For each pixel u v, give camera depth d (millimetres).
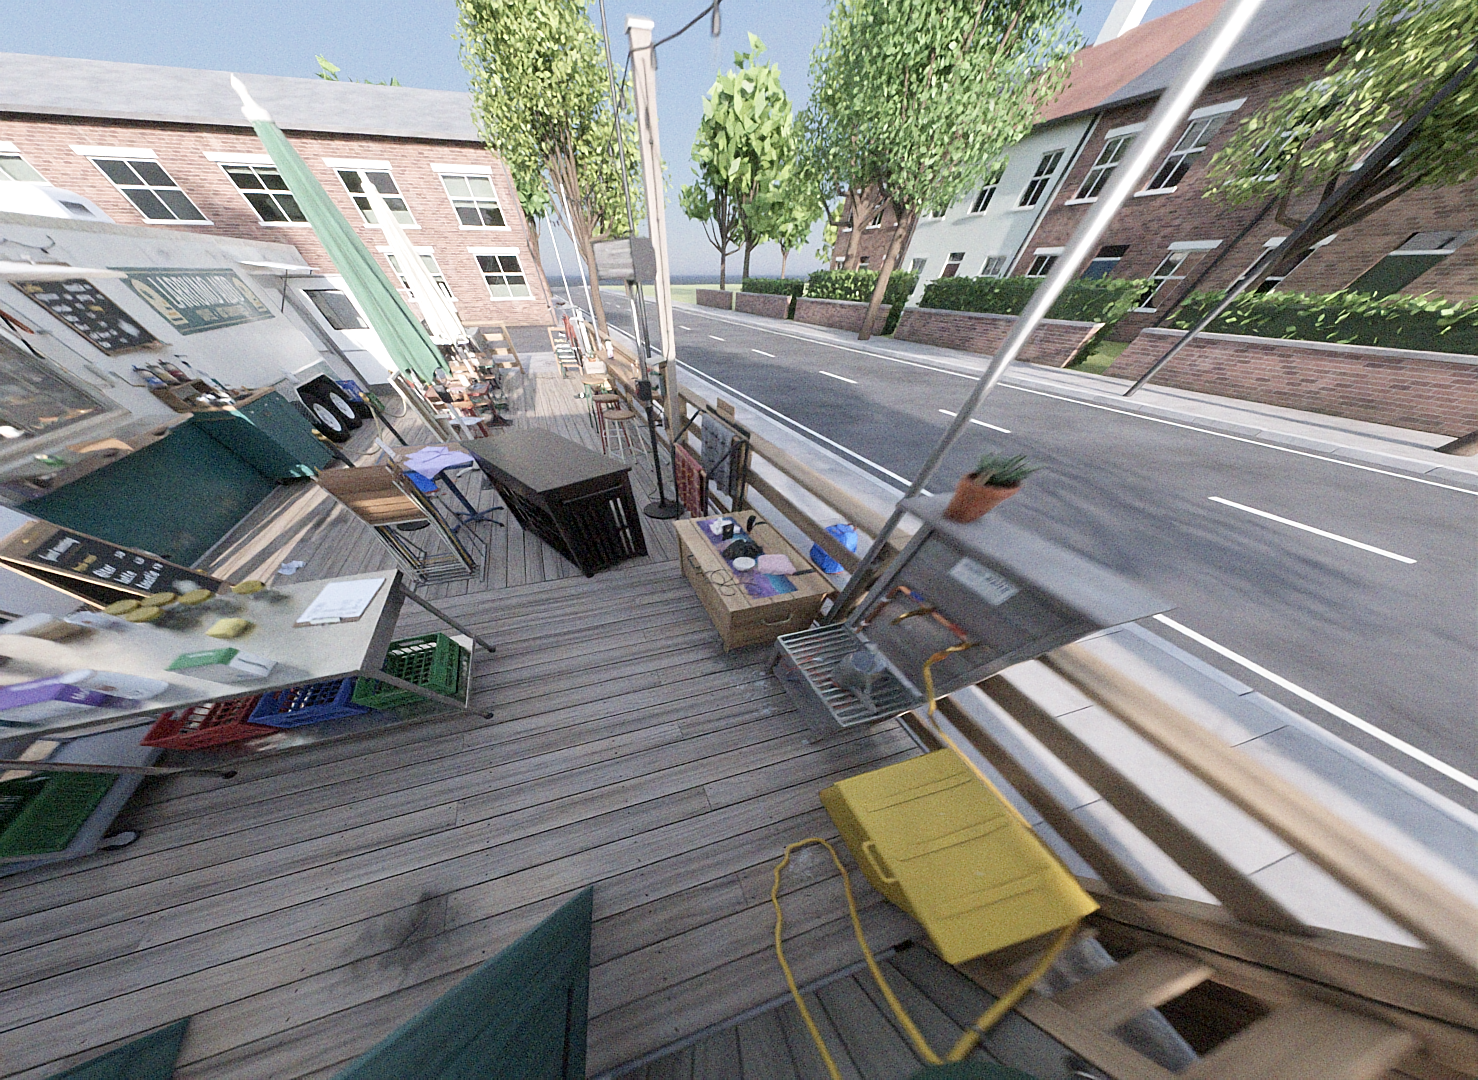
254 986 1127
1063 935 933
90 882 1320
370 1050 457
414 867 1351
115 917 1248
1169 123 476
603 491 2077
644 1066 994
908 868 978
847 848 1393
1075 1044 694
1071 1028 729
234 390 3330
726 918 1243
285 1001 1103
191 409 3017
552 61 6300
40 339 2353
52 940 1211
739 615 1696
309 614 1245
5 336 2202
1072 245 587
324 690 1663
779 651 1615
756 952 1186
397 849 1393
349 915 1250
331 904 1272
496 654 2103
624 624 2279
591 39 6508
